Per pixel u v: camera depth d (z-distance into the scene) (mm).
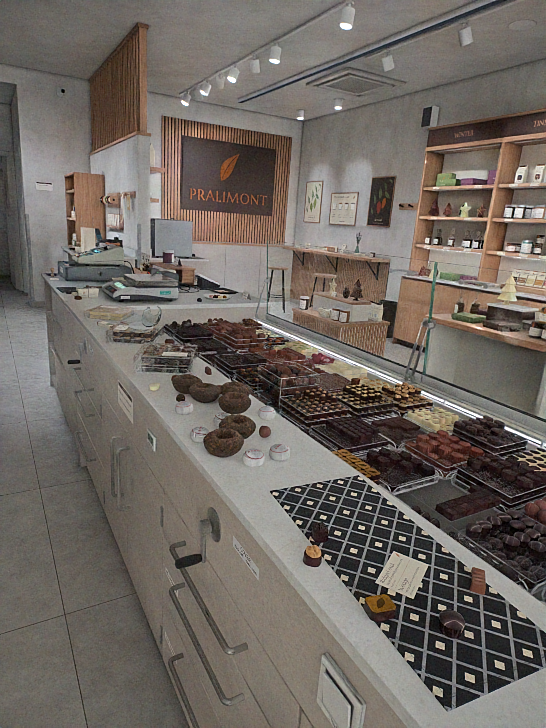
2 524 2146
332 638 632
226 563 930
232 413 1211
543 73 4634
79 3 4084
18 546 2014
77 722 1338
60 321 2930
